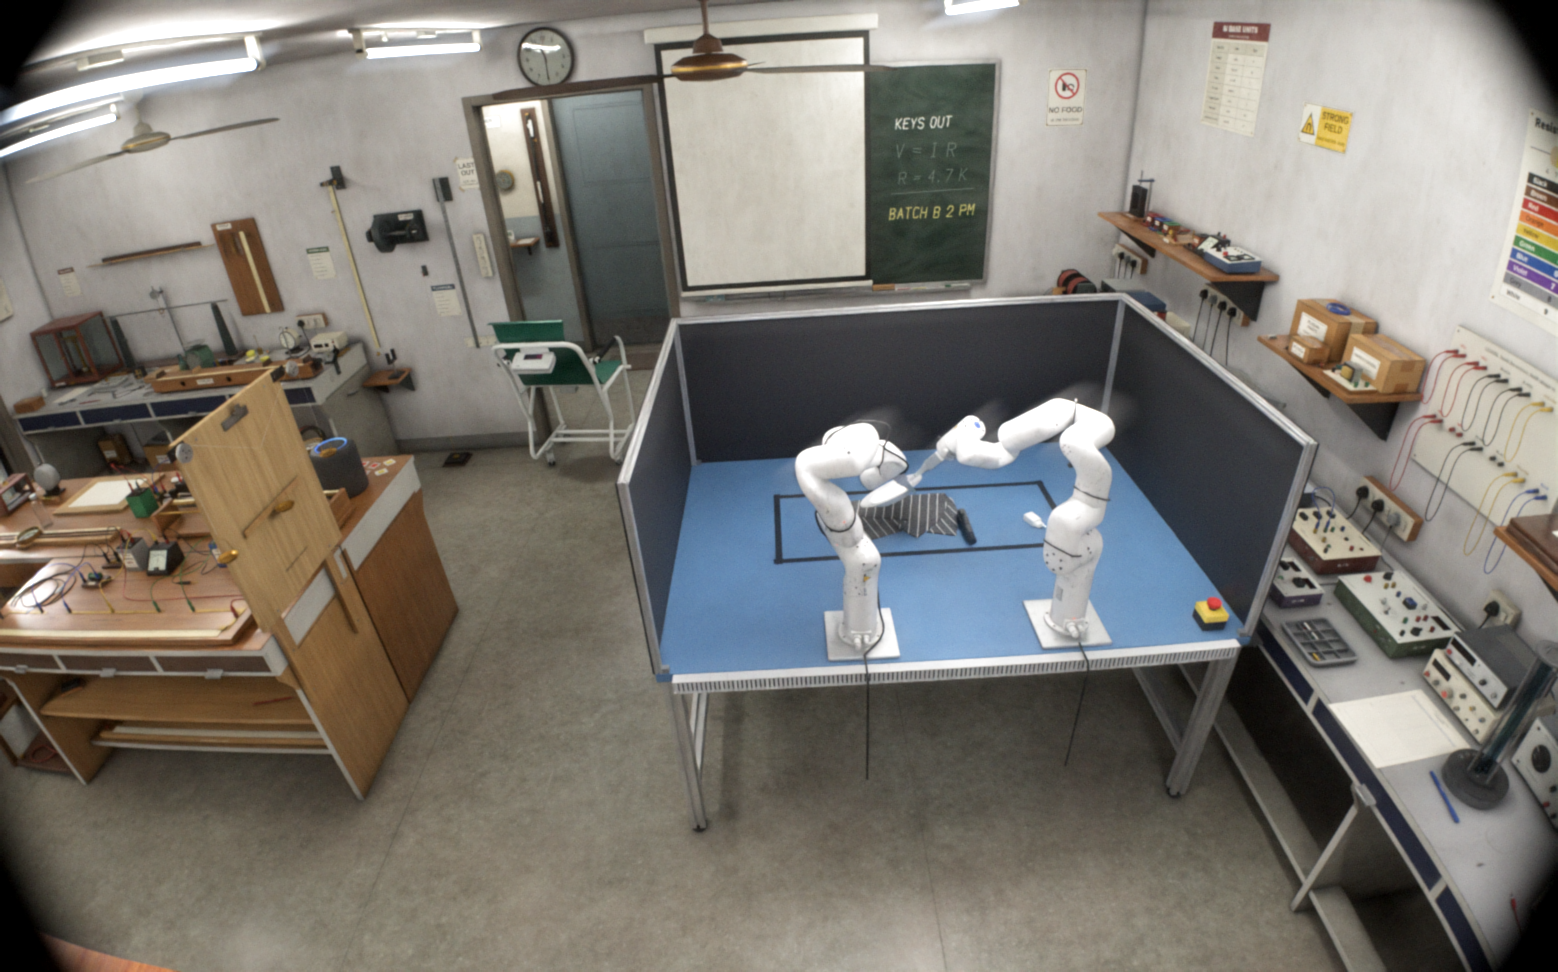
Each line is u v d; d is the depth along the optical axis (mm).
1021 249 4298
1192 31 3224
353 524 2687
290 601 2221
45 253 4137
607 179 5720
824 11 3660
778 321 2753
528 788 2619
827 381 2879
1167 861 2225
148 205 4038
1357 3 2159
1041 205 4168
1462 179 1863
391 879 2316
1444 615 1926
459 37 3678
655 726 2838
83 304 4331
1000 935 2081
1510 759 1570
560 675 3097
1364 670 1881
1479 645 1670
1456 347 1951
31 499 2728
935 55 3768
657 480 2255
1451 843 1421
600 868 2342
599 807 2541
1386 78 2100
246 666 2178
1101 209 4177
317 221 4144
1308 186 2576
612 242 5972
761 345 2800
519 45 3682
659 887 2279
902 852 2337
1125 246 4170
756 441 3009
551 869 2344
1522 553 1531
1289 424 1792
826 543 2528
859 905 2195
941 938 2089
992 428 2996
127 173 3931
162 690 2528
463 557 3864
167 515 2686
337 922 2182
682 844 2406
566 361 4059
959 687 2917
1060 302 2730
